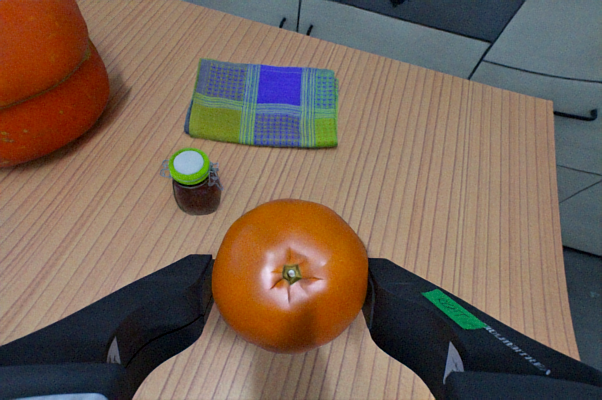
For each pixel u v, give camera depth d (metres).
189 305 0.103
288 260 0.099
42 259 0.407
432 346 0.091
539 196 0.501
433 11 0.733
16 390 0.053
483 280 0.431
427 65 0.838
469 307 0.092
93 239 0.423
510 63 0.770
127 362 0.087
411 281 0.106
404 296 0.097
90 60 0.429
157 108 0.536
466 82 0.615
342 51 0.635
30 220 0.430
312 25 0.852
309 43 0.640
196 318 0.106
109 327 0.081
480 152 0.535
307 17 0.840
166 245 0.426
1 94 0.342
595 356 1.162
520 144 0.549
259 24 0.658
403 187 0.493
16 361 0.071
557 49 0.725
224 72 0.562
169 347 0.101
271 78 0.570
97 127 0.510
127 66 0.578
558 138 0.888
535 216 0.483
